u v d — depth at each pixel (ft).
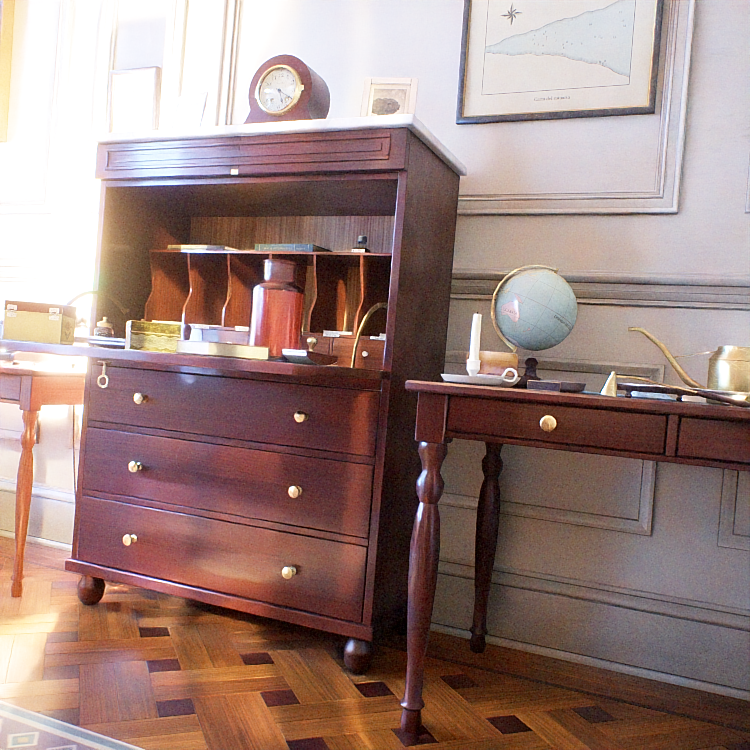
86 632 6.534
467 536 7.276
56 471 9.333
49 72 9.540
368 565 6.001
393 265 5.980
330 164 6.132
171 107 8.746
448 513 7.356
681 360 6.568
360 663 6.057
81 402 7.870
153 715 5.138
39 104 9.594
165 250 7.607
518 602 7.004
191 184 6.765
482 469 6.816
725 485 6.362
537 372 7.052
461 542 7.298
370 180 6.102
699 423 4.479
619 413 4.657
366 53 7.821
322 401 6.189
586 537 6.843
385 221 7.449
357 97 7.849
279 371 4.553
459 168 6.968
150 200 7.618
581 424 4.745
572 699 5.953
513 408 4.915
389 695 5.756
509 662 6.631
